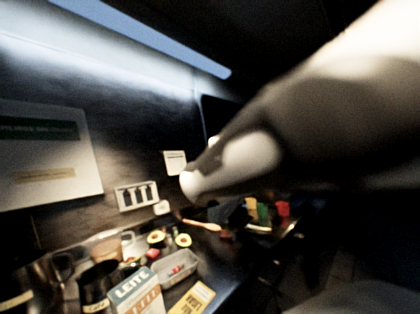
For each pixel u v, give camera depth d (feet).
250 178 0.250
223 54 3.291
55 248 1.870
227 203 1.099
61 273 1.775
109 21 1.892
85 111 2.154
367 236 5.165
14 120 1.433
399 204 7.474
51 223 1.860
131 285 1.000
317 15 2.651
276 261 2.004
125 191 2.204
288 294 2.196
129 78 2.591
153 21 2.208
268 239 2.028
